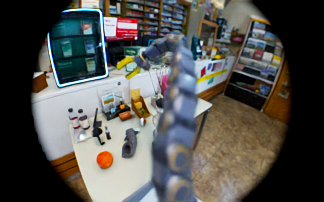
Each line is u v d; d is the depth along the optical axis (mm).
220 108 2550
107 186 481
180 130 196
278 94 2186
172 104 216
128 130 714
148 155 651
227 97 3062
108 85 871
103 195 442
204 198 1028
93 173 524
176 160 174
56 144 798
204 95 2365
